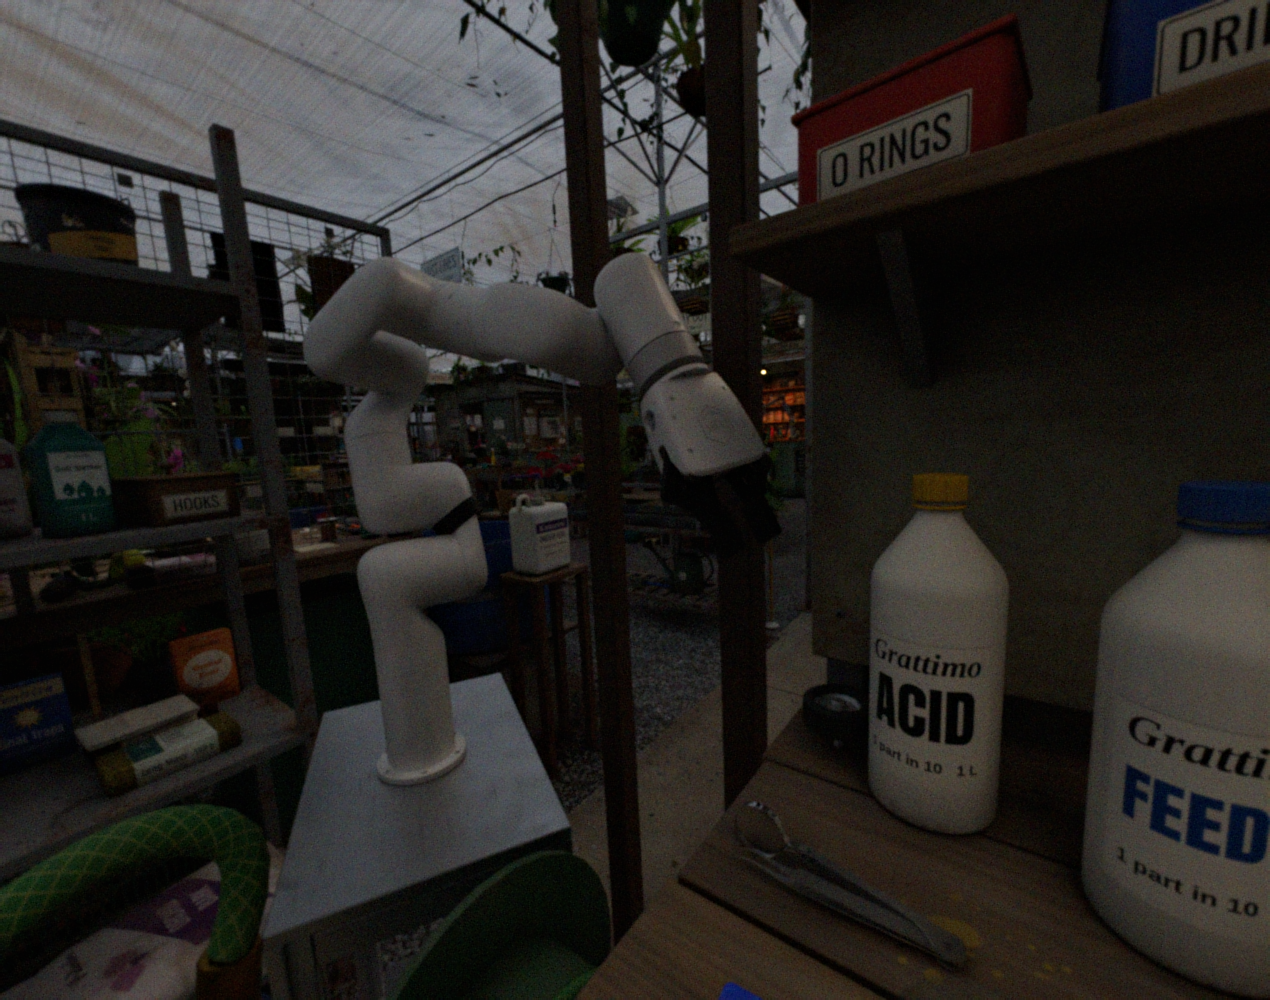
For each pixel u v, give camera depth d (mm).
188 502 993
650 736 2102
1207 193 308
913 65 327
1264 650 233
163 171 1219
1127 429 392
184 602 1291
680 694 2415
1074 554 421
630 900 1025
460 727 868
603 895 646
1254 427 355
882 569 378
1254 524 249
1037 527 433
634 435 3574
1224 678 240
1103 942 287
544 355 529
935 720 354
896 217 319
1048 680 444
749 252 370
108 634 2461
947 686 348
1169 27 264
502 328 544
